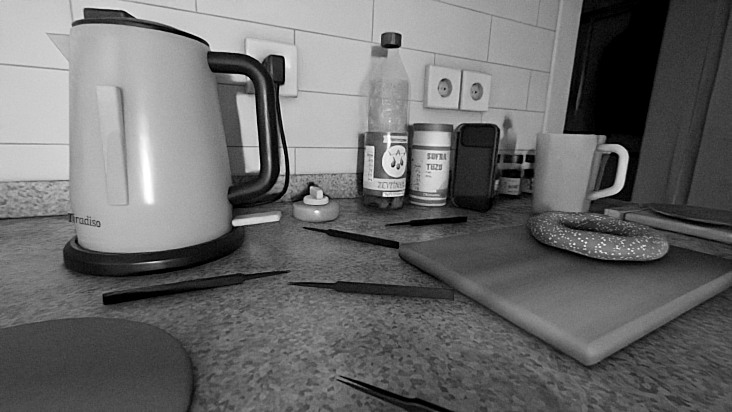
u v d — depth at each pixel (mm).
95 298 258
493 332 233
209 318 237
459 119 772
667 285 281
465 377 188
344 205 611
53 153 467
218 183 348
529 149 896
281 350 205
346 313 250
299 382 180
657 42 1743
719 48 1287
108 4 463
